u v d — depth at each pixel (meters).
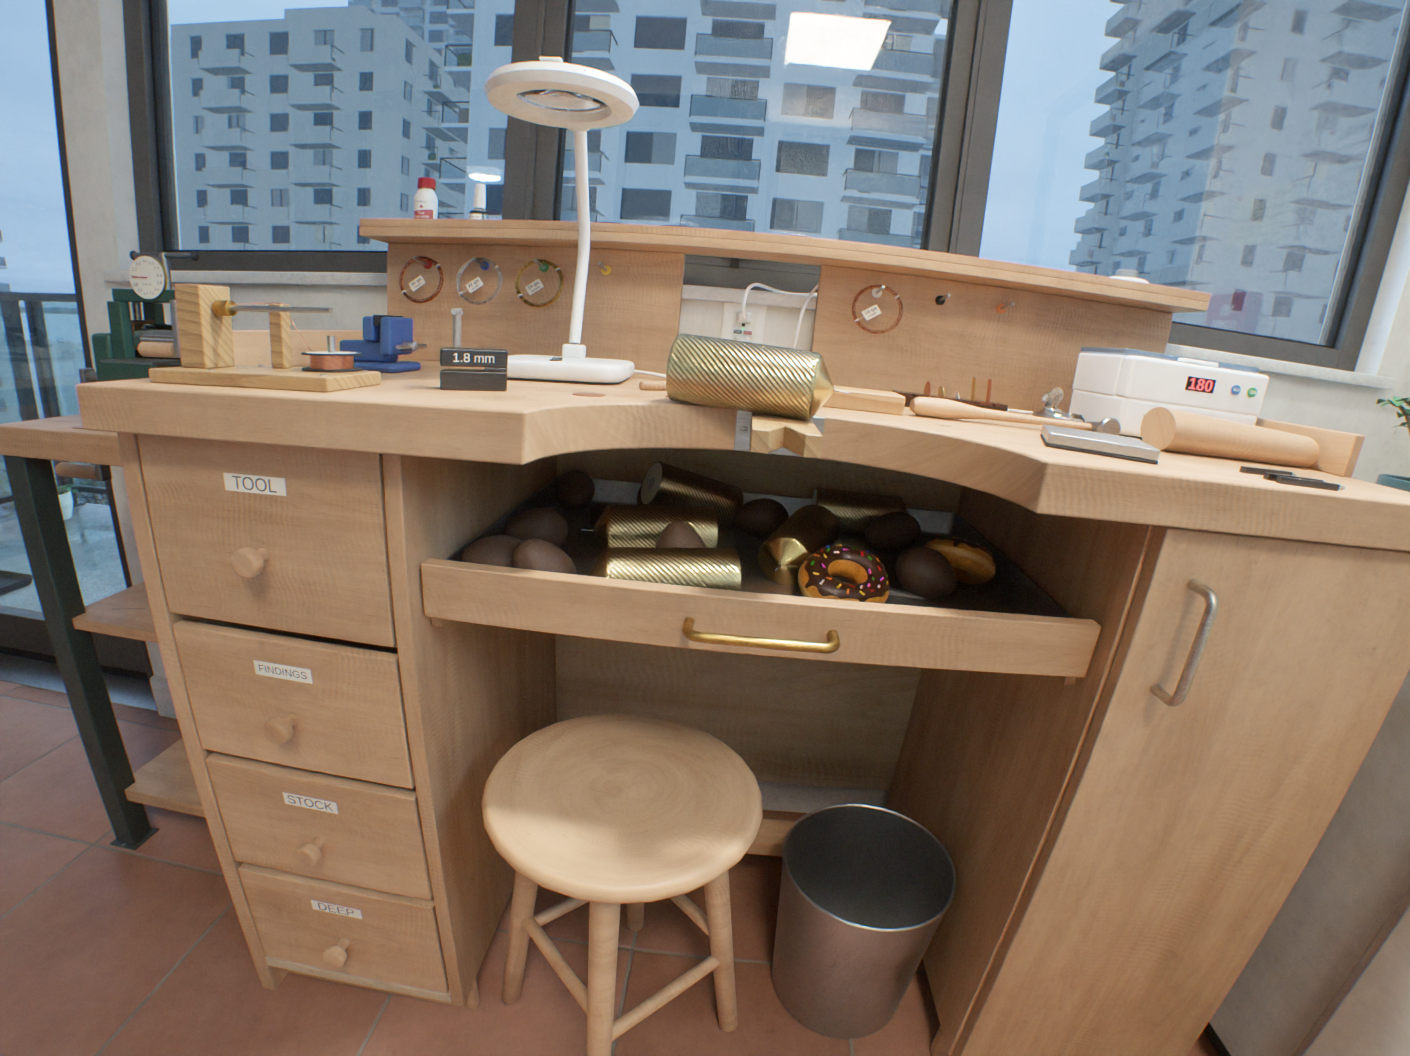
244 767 0.652
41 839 0.944
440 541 0.632
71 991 0.721
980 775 0.800
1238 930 0.628
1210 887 0.609
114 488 1.170
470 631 0.732
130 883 0.898
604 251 0.960
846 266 0.939
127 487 0.556
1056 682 0.644
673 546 0.695
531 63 0.551
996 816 0.733
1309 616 0.511
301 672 0.605
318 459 0.537
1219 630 0.519
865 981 0.751
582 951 0.916
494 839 0.598
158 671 1.301
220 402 0.490
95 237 1.019
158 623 0.601
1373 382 0.960
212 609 0.591
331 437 0.494
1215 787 0.569
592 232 0.877
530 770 0.704
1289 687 0.533
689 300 1.015
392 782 0.640
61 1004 0.702
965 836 0.814
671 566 0.627
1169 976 0.653
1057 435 0.550
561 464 1.042
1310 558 0.495
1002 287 0.944
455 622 0.686
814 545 0.748
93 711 0.889
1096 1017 0.679
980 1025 0.689
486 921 0.833
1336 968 0.612
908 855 0.910
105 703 0.911
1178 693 0.502
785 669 1.130
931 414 0.700
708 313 1.020
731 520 0.931
